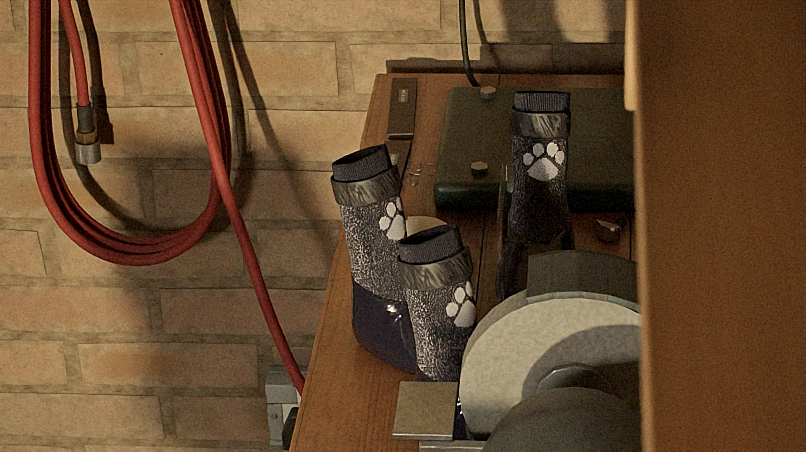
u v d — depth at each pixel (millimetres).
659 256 392
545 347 1236
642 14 494
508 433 1139
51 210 2000
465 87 1863
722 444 338
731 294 379
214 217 2113
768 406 347
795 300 376
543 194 1561
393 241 1482
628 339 1227
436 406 1280
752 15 491
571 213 1703
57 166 2016
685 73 464
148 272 2158
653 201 412
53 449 2297
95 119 2064
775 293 379
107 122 2064
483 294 1594
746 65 466
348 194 1465
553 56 1982
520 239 1564
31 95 1932
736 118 443
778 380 353
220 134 1976
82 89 1985
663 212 407
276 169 2078
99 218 2128
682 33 483
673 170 423
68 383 2247
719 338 366
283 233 2117
